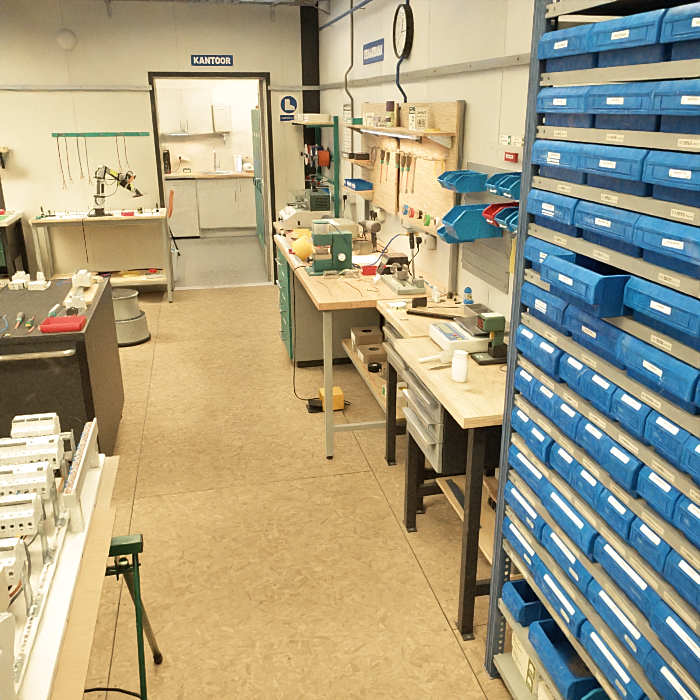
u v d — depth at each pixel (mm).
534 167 1791
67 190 6783
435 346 2847
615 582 1584
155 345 5657
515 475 2050
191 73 6679
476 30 3154
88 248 7001
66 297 3514
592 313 1458
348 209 6104
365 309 5083
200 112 9852
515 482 2043
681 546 1325
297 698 2274
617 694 1594
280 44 6776
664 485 1360
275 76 6861
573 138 1589
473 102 3250
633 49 1360
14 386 3044
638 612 1495
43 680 1285
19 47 6304
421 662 2419
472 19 3188
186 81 9973
